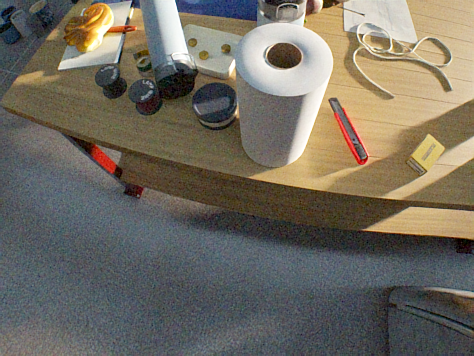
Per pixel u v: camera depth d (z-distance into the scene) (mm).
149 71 643
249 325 907
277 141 408
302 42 367
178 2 804
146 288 996
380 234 1115
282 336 877
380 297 941
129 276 1025
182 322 913
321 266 1051
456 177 453
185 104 584
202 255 1099
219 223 1192
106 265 1048
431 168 471
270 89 321
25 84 629
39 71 656
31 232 1114
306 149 514
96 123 557
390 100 574
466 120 530
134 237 1141
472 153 480
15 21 1910
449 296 643
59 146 1429
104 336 871
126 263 1061
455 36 699
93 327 888
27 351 847
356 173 479
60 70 650
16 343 861
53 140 1453
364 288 972
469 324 552
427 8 778
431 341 635
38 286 971
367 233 1125
